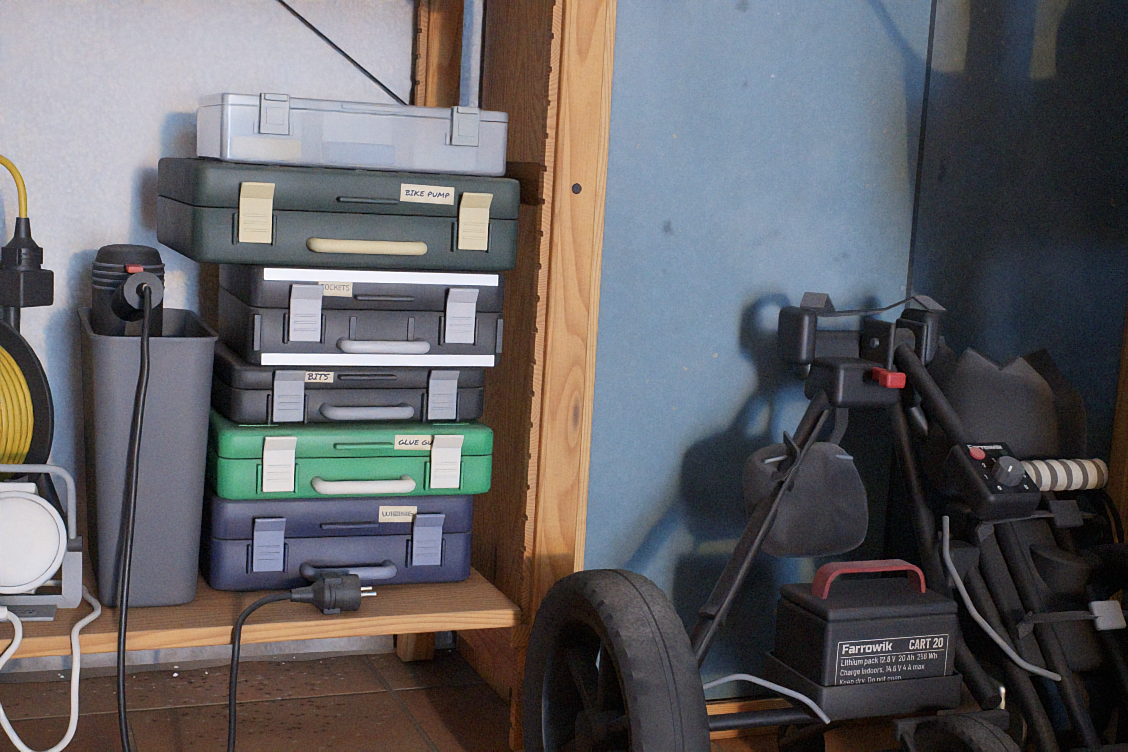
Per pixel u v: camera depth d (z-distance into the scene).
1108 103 1.888
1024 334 1.894
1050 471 1.472
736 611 1.780
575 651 1.457
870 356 1.607
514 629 1.543
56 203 1.810
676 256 1.682
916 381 1.553
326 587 1.477
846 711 1.392
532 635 1.480
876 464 1.821
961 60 1.800
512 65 1.850
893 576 1.877
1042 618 1.448
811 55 1.705
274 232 1.438
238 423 1.523
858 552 1.830
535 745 1.486
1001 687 1.467
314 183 1.455
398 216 1.491
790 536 1.518
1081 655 1.489
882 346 1.586
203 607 1.485
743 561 1.481
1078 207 1.895
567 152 1.481
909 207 1.783
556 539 1.540
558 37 1.471
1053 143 1.866
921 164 1.779
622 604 1.317
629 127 1.638
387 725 1.779
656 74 1.640
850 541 1.546
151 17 1.816
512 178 1.636
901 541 1.874
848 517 1.554
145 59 1.821
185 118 1.849
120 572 1.455
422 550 1.582
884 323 1.583
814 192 1.733
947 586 1.523
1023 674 1.453
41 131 1.790
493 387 1.916
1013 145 1.845
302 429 1.517
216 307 1.897
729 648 1.784
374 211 1.481
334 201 1.465
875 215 1.768
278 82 1.883
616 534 1.707
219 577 1.528
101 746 1.672
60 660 1.892
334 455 1.523
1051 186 1.875
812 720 1.464
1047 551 1.535
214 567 1.529
